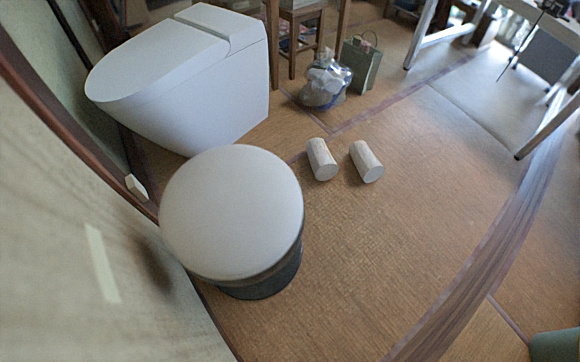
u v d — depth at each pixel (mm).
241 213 472
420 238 898
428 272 822
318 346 694
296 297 782
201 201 483
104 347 222
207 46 688
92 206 408
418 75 1511
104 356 212
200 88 759
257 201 488
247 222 465
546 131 923
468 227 919
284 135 1171
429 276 814
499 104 1408
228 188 499
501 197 1001
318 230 917
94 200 429
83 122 668
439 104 1351
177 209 480
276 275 798
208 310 747
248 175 521
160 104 676
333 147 1137
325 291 794
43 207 255
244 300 772
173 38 734
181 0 2299
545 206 969
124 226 517
